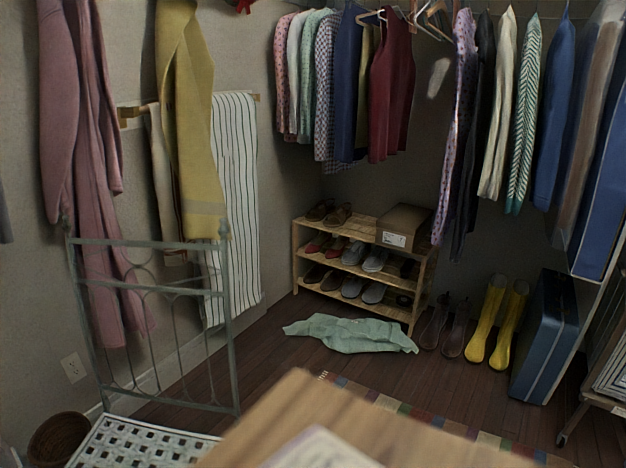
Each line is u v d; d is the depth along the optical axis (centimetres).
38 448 83.5
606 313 102.4
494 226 162.8
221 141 119.5
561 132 90.4
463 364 154.4
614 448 103.6
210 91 102.8
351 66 135.0
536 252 154.2
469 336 172.9
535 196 103.3
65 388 97.2
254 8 127.3
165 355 137.0
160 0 84.3
